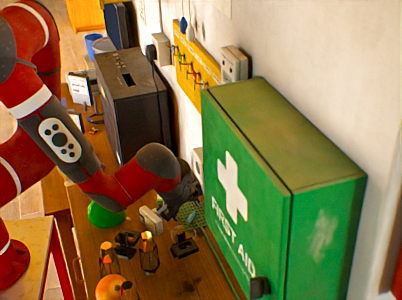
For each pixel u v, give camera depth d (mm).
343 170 705
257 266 832
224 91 917
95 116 2318
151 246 1270
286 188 684
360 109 681
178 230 1459
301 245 728
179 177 1226
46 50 1138
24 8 1049
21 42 1003
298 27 793
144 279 1312
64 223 1836
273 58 901
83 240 1440
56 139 1036
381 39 612
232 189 869
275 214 706
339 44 696
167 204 1325
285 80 874
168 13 1533
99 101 2439
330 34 712
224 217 957
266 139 778
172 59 1610
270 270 776
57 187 1884
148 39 1895
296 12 790
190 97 1439
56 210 1775
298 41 802
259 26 930
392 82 609
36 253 1501
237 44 1051
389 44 600
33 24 1042
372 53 633
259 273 830
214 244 1407
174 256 1367
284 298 786
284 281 770
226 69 1028
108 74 1794
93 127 2221
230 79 1017
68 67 4552
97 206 1425
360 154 705
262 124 816
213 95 906
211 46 1214
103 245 1243
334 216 719
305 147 756
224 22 1096
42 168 1322
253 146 768
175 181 1213
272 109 855
